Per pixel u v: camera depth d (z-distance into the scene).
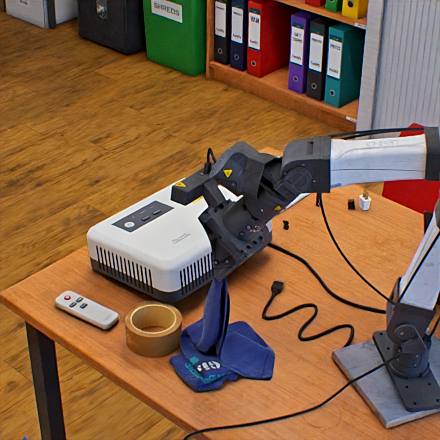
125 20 4.417
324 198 2.093
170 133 3.871
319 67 3.863
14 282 3.017
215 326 1.586
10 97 4.138
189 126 3.925
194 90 4.213
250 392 1.578
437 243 1.426
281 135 3.872
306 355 1.658
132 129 3.896
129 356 1.648
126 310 1.755
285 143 3.816
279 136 3.864
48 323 1.719
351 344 1.683
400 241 1.957
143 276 1.728
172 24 4.258
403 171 1.366
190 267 1.712
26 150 3.739
